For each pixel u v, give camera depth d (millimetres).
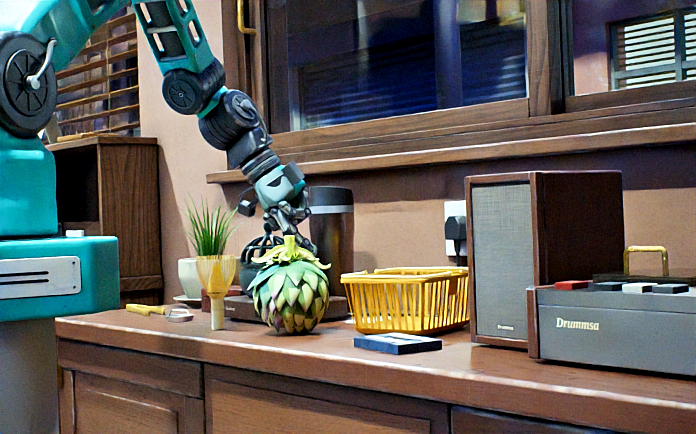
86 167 2600
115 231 2256
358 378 1146
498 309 1185
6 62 1066
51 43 1139
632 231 1356
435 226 1644
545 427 959
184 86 1497
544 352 1056
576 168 1424
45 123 1122
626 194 1362
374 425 1149
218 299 1502
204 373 1436
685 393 869
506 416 998
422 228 1668
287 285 1375
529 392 953
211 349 1386
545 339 1055
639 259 1348
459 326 1387
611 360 992
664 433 842
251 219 2052
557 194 1146
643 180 1341
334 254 1672
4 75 1062
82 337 1699
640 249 1064
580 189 1168
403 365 1092
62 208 2601
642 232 1344
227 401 1386
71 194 2618
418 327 1407
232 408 1376
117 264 1111
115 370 1642
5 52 1065
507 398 975
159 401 1550
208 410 1430
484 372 1021
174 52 1485
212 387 1414
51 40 1154
